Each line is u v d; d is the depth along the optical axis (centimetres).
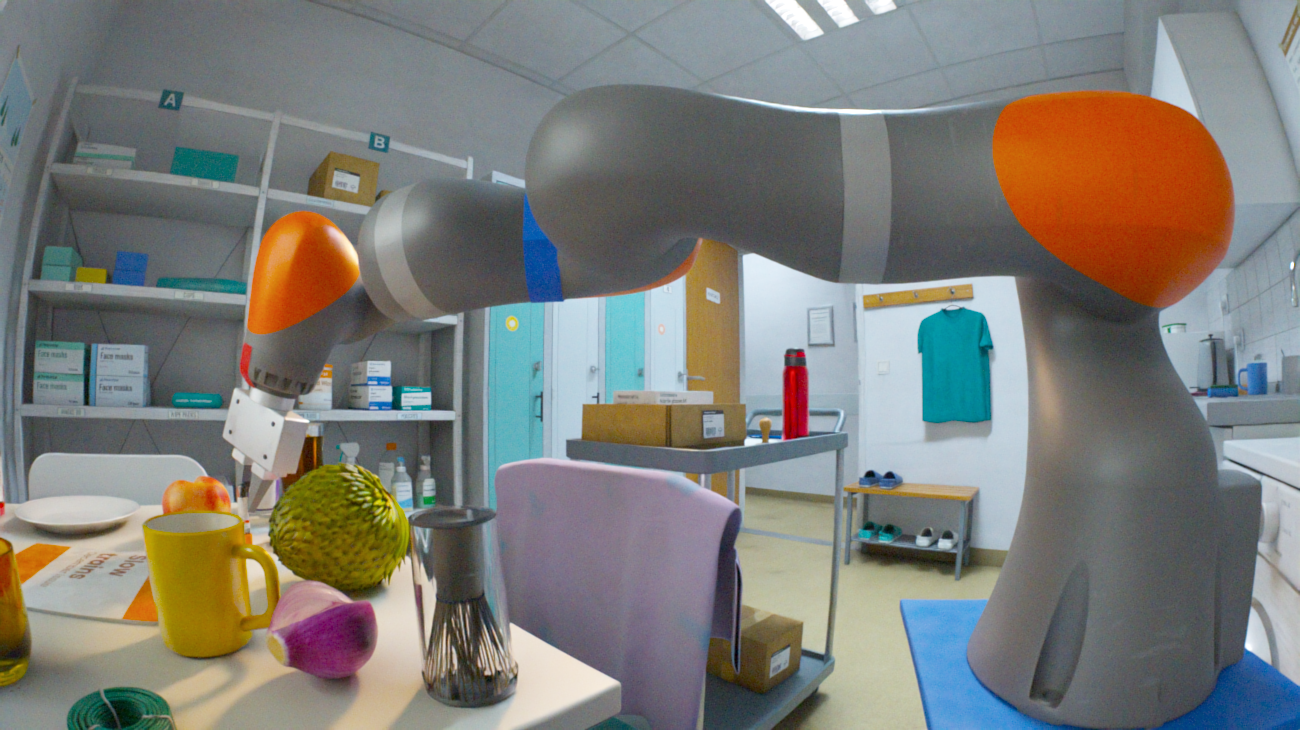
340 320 55.4
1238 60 64.1
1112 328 31.4
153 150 140.6
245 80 164.8
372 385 178.1
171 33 137.0
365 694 27.4
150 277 144.4
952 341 260.8
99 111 120.5
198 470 74.6
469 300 47.7
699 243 46.2
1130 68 167.3
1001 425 245.8
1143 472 24.0
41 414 91.2
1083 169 23.6
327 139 193.7
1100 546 25.6
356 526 42.4
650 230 37.2
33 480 51.2
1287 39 39.6
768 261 493.0
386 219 44.1
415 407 190.0
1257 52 57.1
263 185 143.4
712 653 144.5
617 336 244.8
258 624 29.8
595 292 49.2
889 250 33.7
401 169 219.4
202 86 151.7
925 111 32.0
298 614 28.3
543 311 215.2
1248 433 47.9
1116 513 25.1
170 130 144.7
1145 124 20.5
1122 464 25.3
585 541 78.2
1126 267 24.4
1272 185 64.3
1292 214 64.1
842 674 155.3
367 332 61.3
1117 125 21.7
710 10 211.6
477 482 196.2
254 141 170.9
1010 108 27.3
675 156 32.8
